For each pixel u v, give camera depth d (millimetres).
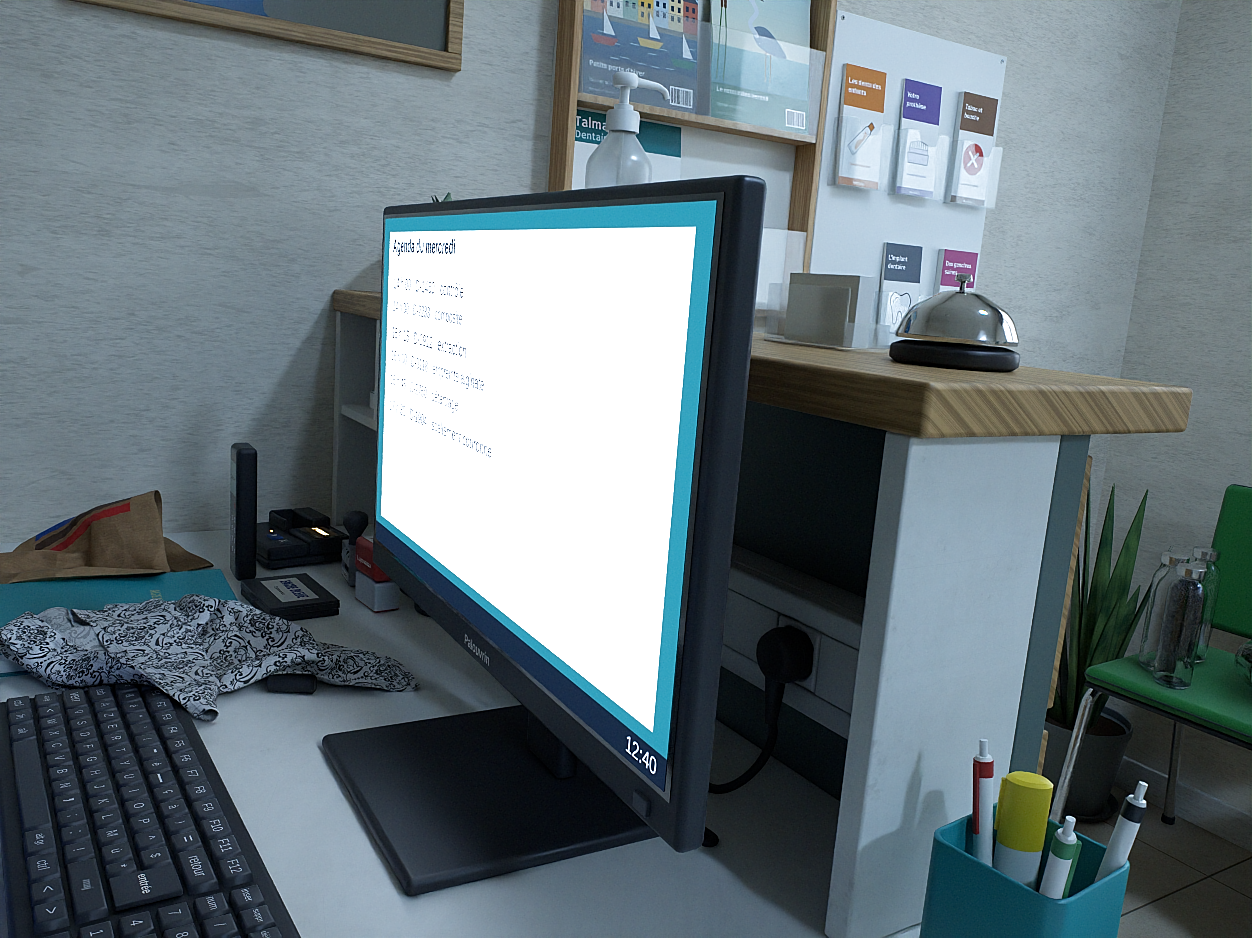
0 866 620
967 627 600
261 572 1235
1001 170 2094
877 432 739
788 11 1711
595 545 567
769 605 772
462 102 1474
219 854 615
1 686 868
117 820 643
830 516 784
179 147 1294
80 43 1217
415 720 863
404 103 1431
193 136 1300
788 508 825
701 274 470
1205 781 2308
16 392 1252
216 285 1348
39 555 1174
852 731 588
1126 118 2272
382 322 907
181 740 754
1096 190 2266
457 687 938
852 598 750
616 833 689
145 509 1184
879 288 1967
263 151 1347
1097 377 686
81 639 906
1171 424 650
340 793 736
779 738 844
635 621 531
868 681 576
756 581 785
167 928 548
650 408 512
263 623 975
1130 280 2397
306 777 755
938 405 531
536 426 631
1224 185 2229
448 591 776
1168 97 2328
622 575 542
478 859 645
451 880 629
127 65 1246
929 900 548
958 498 573
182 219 1312
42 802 657
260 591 1111
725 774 809
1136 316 2410
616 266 539
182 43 1273
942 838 542
